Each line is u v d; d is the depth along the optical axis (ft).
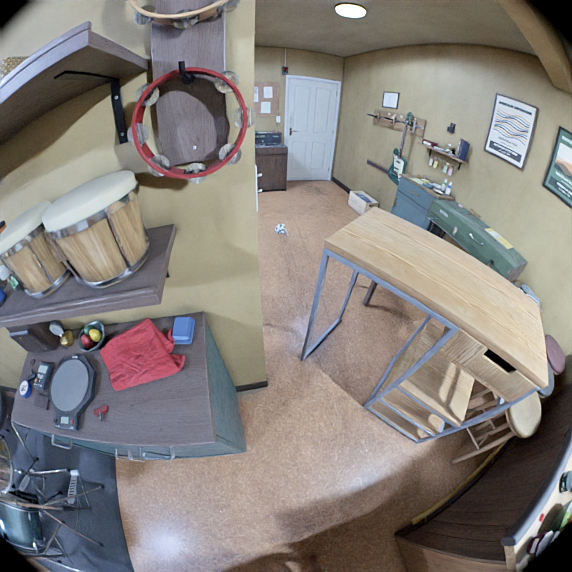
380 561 1.433
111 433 1.246
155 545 1.564
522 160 2.732
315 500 2.650
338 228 9.162
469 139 4.215
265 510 2.507
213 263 1.917
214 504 2.512
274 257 7.557
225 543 1.919
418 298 2.047
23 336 1.296
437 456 2.931
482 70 2.440
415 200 6.413
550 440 1.042
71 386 1.383
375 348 5.049
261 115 10.148
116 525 1.613
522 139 2.459
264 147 10.057
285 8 3.275
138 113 0.800
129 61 0.519
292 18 4.002
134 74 0.739
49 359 1.586
